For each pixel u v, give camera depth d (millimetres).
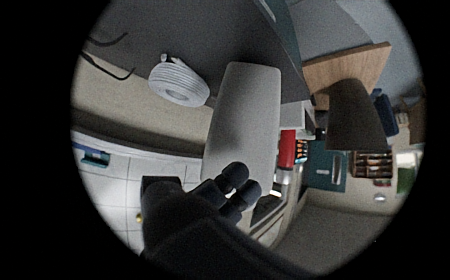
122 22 77
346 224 1023
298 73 178
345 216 1263
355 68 266
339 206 1559
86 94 118
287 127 352
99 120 150
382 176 1157
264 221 759
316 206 1915
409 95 759
